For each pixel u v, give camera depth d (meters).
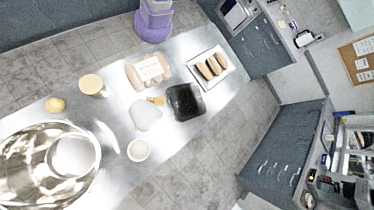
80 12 1.152
